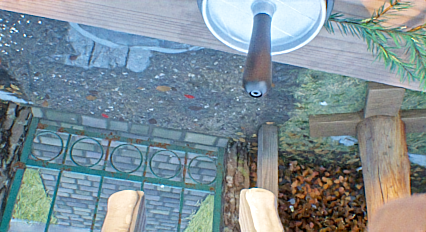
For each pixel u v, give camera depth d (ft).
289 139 7.609
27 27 5.420
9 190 6.626
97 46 5.679
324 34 1.548
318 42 1.588
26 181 10.133
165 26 1.564
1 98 6.947
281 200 7.925
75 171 6.867
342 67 1.707
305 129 7.266
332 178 8.330
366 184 6.212
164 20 1.537
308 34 1.379
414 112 6.480
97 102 6.915
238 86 6.289
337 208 8.554
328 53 1.639
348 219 7.804
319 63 1.695
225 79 6.157
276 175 6.769
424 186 9.099
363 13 1.445
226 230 6.896
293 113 6.844
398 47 1.509
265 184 6.650
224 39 1.427
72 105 7.044
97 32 5.435
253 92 1.155
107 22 1.562
